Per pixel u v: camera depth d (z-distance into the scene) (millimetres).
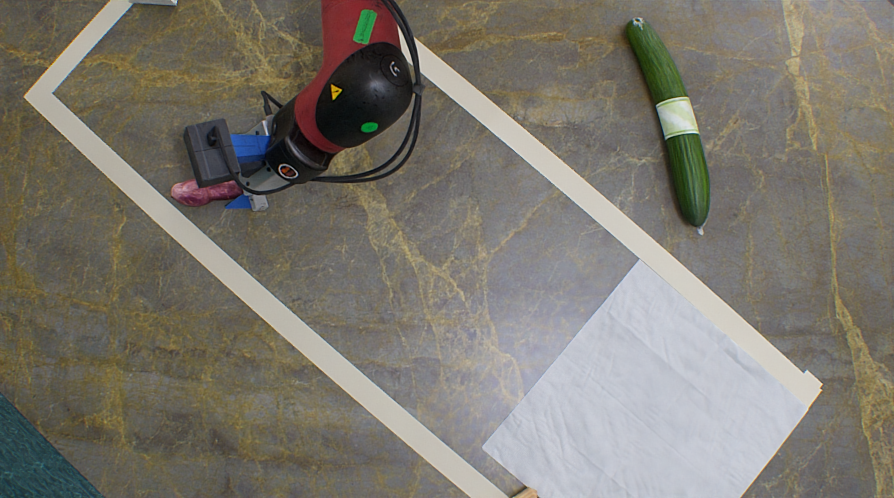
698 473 1057
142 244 1086
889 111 1115
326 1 880
